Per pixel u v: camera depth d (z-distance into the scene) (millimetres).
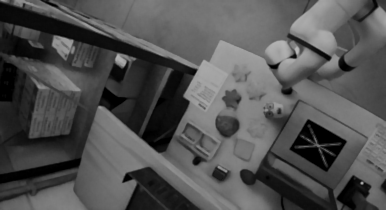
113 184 456
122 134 440
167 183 371
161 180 371
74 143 608
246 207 820
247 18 1711
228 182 864
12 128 637
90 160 501
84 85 582
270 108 724
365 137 578
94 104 578
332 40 370
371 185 584
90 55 537
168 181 378
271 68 487
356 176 616
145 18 2292
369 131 601
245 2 1718
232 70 859
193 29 1976
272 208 766
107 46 511
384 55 1175
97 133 485
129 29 2416
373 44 368
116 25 2542
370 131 599
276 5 1584
